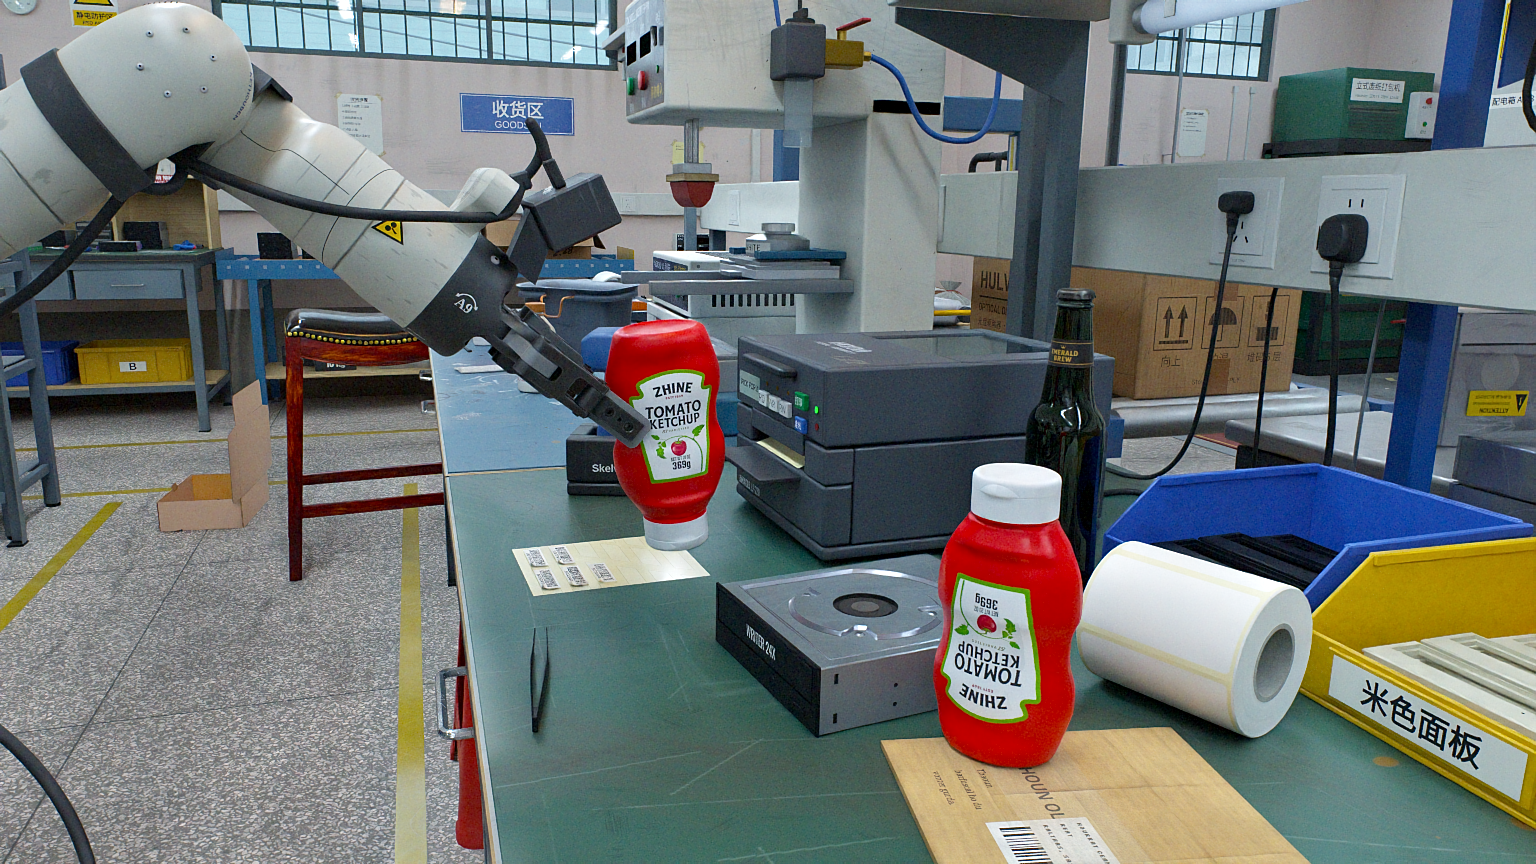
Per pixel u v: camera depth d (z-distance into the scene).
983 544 0.532
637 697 0.632
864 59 1.286
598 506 1.027
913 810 0.510
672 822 0.505
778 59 1.262
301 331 2.873
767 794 0.530
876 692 0.600
